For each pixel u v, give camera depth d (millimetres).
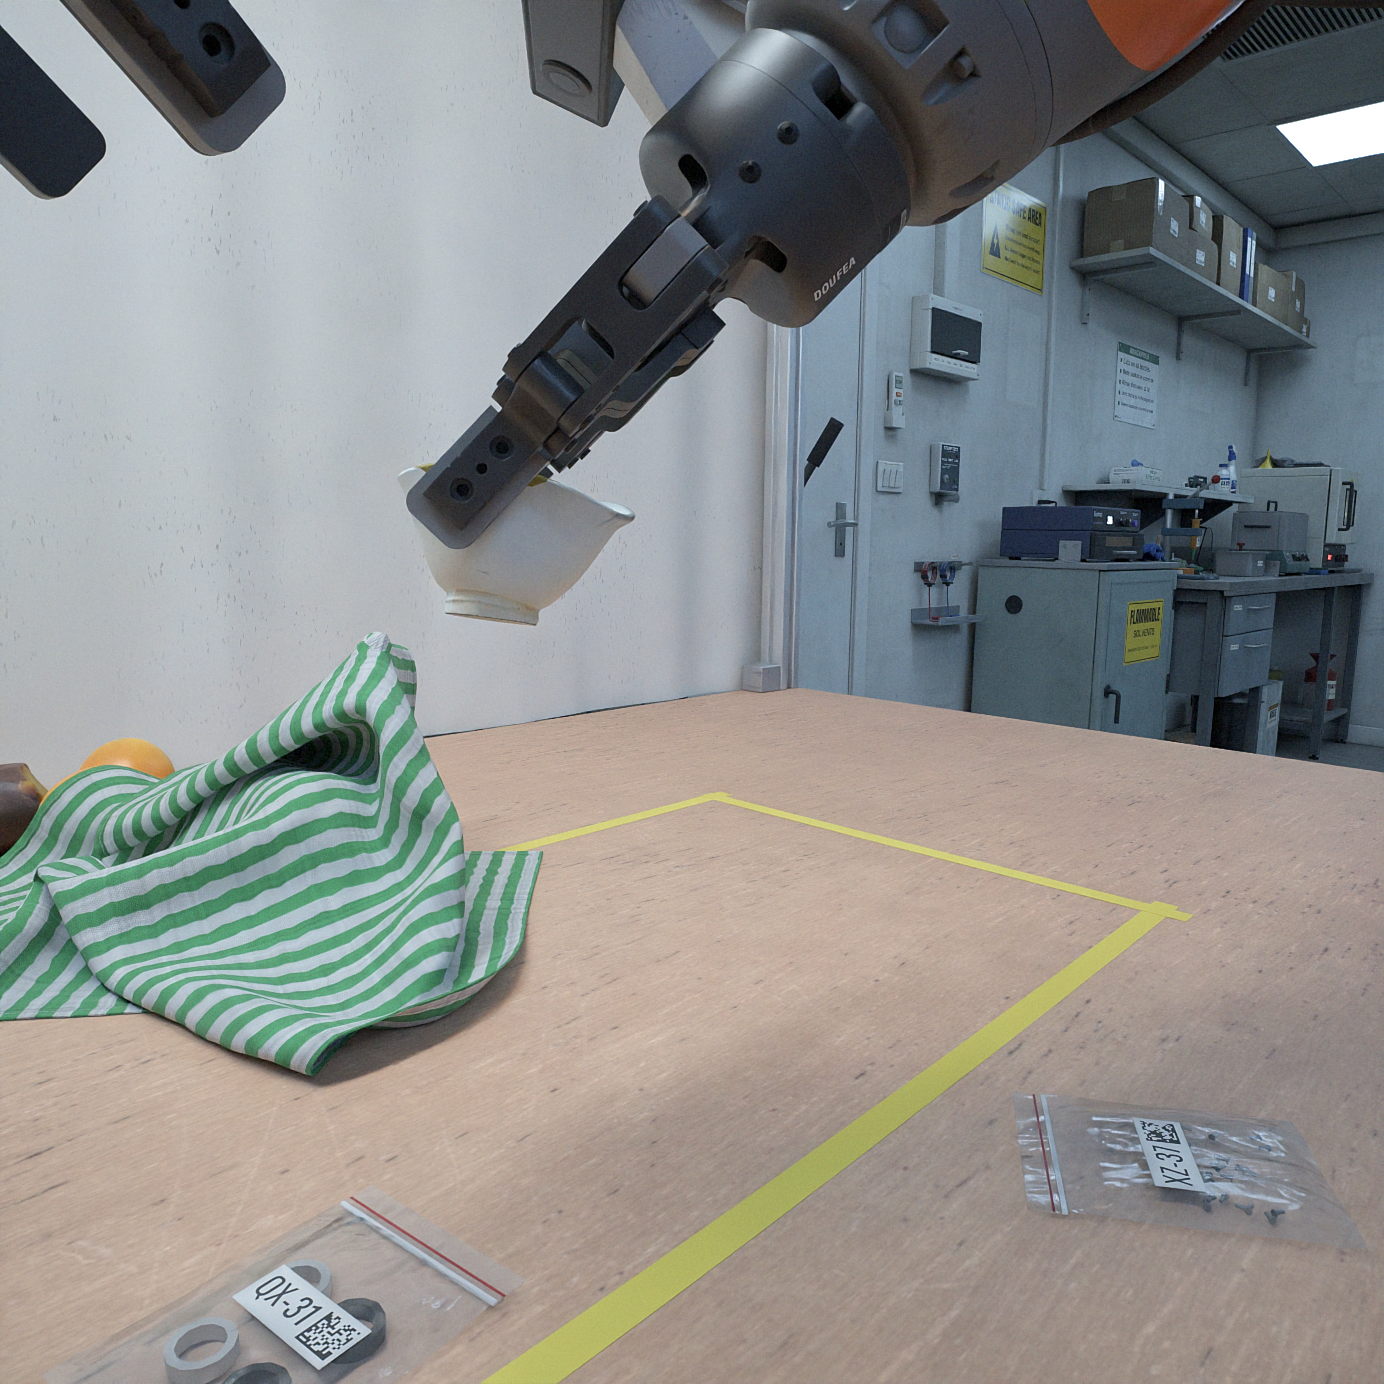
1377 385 4720
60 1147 334
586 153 1100
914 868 642
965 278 3058
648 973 483
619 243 242
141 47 164
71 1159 327
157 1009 421
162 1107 360
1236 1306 270
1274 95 3458
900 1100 374
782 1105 371
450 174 981
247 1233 295
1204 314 4186
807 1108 369
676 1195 318
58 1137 339
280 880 488
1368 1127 355
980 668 3266
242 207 843
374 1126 353
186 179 804
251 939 471
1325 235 4769
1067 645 3044
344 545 947
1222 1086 384
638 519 1220
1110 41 277
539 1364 250
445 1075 388
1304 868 646
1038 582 3091
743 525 1353
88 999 439
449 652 1046
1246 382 4942
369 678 532
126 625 820
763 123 269
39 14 717
